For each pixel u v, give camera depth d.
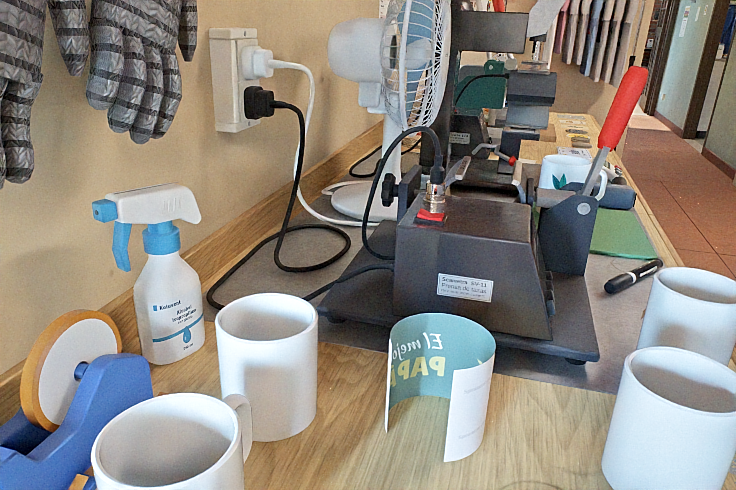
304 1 0.950
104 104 0.447
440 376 0.513
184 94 0.649
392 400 0.501
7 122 0.372
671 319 0.526
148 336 0.536
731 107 4.976
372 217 0.936
